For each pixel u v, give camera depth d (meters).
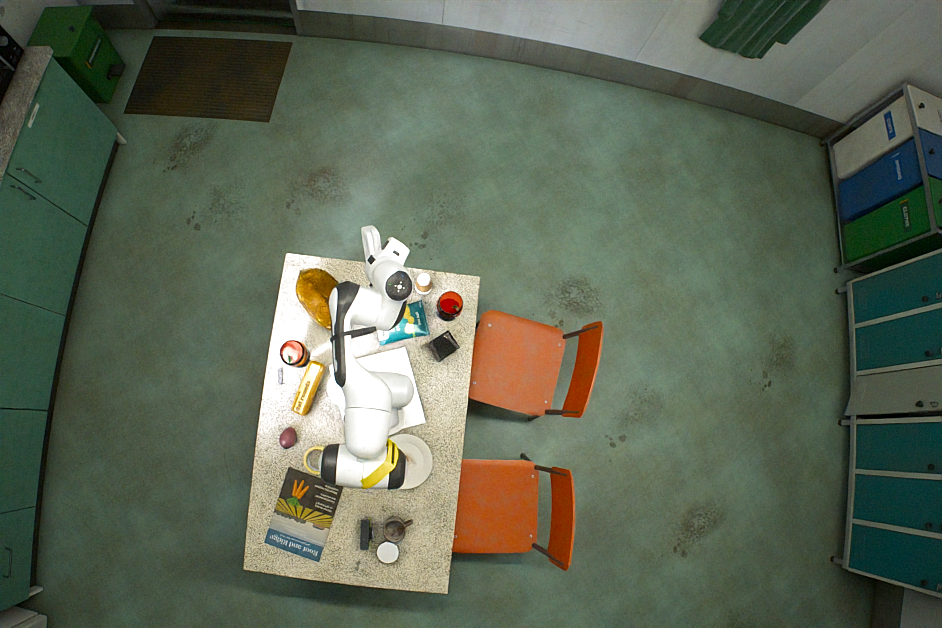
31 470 2.104
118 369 2.459
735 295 2.961
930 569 2.011
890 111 2.650
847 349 3.003
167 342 2.521
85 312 2.488
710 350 2.873
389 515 1.808
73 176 2.234
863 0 2.069
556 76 3.100
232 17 2.855
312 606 2.363
